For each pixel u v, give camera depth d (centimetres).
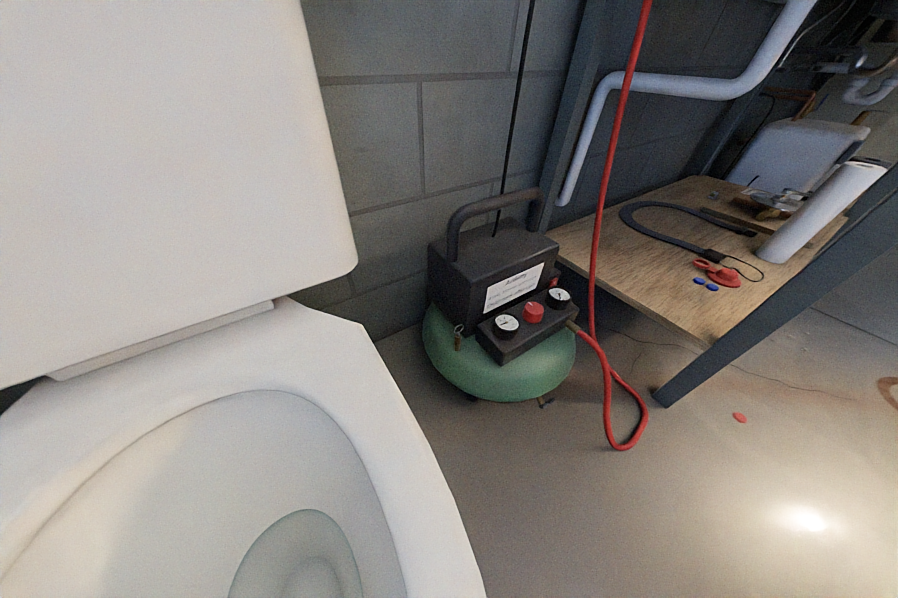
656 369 75.4
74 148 18.2
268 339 31.1
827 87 158.2
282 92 22.1
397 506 20.1
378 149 48.4
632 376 73.7
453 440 60.9
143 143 19.7
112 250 22.3
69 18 15.4
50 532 21.7
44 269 20.8
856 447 61.4
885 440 62.6
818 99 162.1
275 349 30.1
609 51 63.6
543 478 55.9
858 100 133.4
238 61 19.8
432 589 17.0
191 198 23.0
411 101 46.7
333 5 34.9
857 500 54.1
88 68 16.7
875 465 58.7
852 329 87.6
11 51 15.0
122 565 24.6
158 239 23.4
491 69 50.9
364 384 27.2
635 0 59.2
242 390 28.2
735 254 78.7
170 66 18.3
